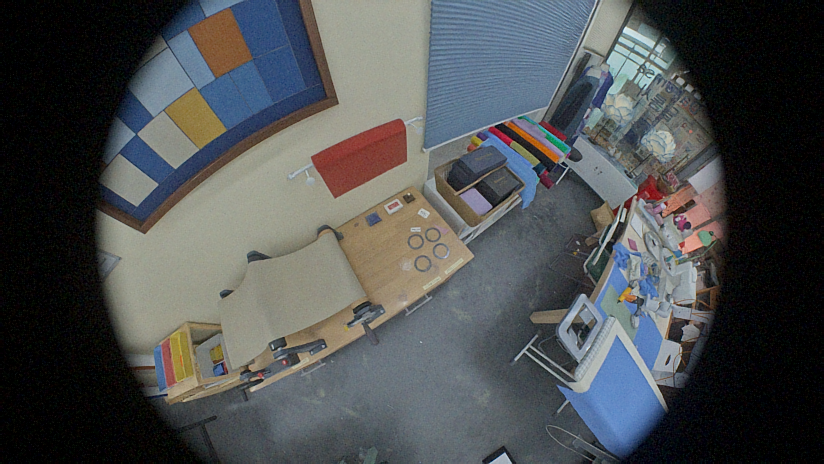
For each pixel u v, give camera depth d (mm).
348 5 278
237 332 541
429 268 884
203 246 498
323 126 533
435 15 373
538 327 1375
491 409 1062
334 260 716
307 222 830
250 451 716
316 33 284
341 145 549
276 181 567
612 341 555
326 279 688
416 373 1250
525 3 407
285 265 673
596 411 408
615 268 885
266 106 363
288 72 333
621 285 823
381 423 1032
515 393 1109
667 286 690
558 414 919
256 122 374
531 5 419
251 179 492
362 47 394
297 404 1055
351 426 1004
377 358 1309
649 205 1000
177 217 358
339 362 1278
